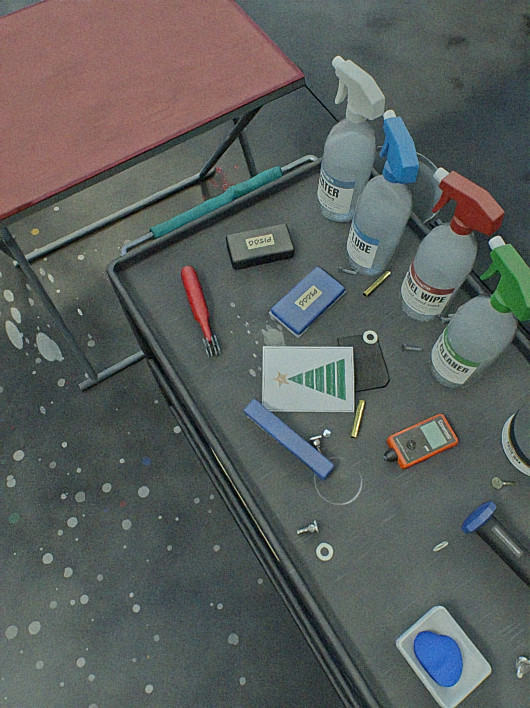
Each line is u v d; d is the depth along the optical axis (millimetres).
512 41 2511
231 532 1667
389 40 2507
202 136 2277
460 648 796
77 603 1587
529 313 711
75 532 1664
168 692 1503
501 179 2200
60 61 1283
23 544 1649
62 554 1639
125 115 1219
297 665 1530
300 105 2348
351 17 2566
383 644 800
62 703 1491
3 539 1654
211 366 967
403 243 1071
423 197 1777
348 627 808
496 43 2505
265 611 1583
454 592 828
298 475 894
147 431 1787
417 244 1070
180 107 1229
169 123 1211
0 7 2575
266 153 2244
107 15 1345
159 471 1737
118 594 1597
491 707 770
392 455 888
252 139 2272
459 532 861
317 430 924
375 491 885
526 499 882
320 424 928
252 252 1025
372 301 1020
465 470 899
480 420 933
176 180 2187
